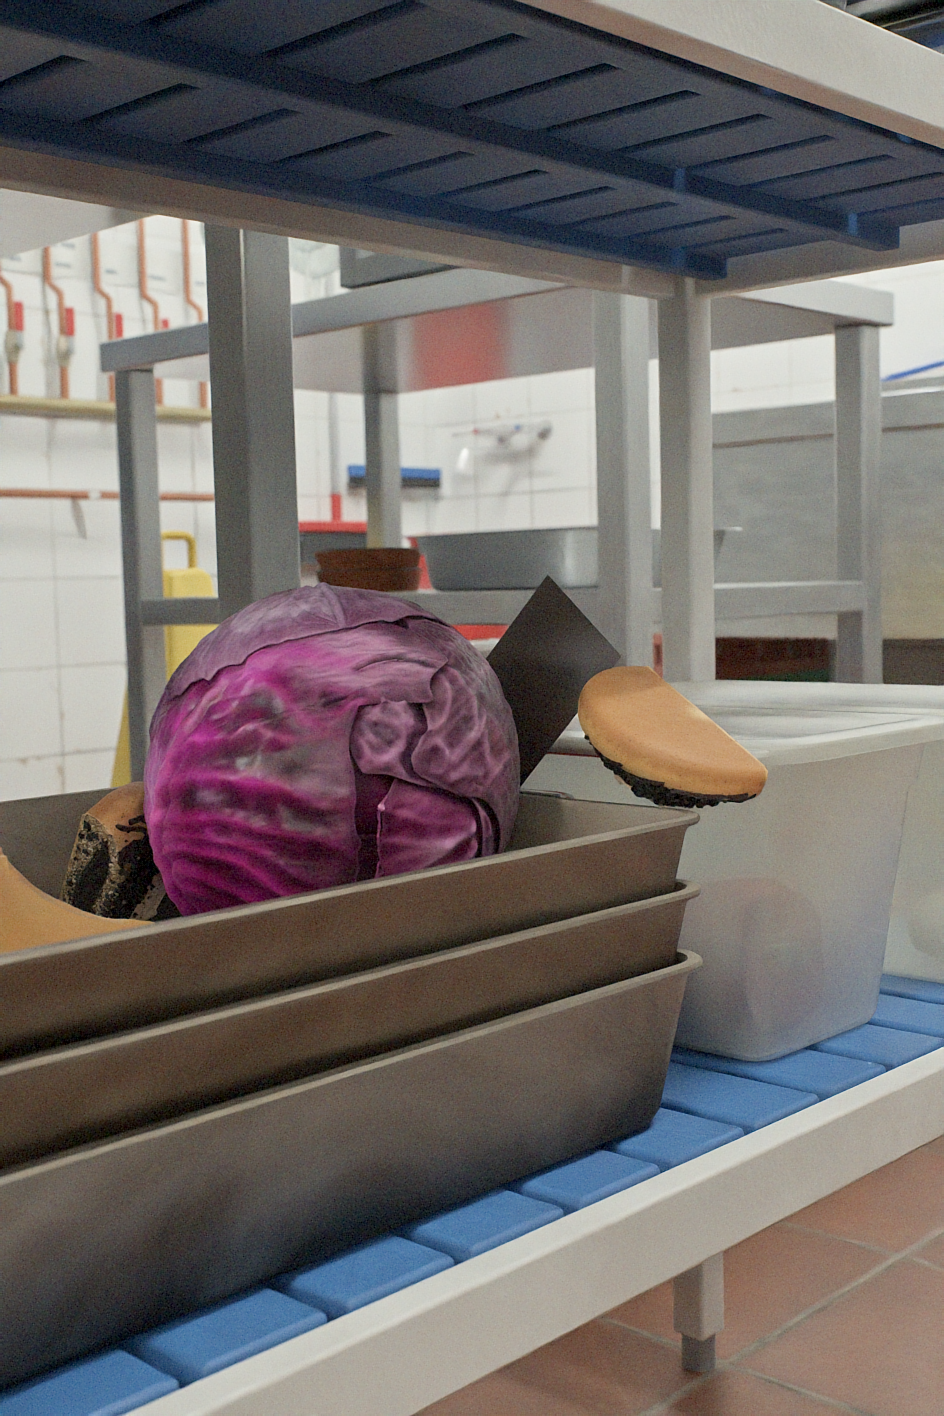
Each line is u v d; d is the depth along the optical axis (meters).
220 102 0.736
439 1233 0.584
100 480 3.942
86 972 0.473
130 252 3.974
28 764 3.831
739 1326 1.297
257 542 1.042
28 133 0.748
